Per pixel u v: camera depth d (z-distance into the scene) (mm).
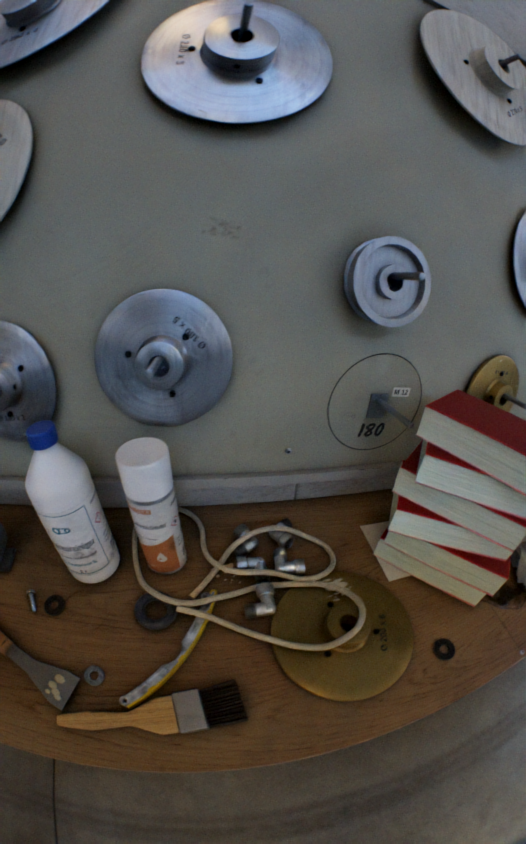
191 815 423
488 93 211
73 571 342
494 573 334
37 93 144
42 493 273
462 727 710
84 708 205
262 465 485
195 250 312
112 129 210
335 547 486
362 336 412
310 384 433
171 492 359
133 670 267
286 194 299
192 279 329
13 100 135
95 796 385
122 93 186
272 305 366
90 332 327
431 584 417
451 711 786
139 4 104
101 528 352
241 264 333
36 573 346
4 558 340
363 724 236
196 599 376
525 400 564
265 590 378
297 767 636
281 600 385
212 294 343
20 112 146
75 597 334
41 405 339
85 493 317
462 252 373
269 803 503
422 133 272
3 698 169
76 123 190
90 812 318
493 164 300
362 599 392
